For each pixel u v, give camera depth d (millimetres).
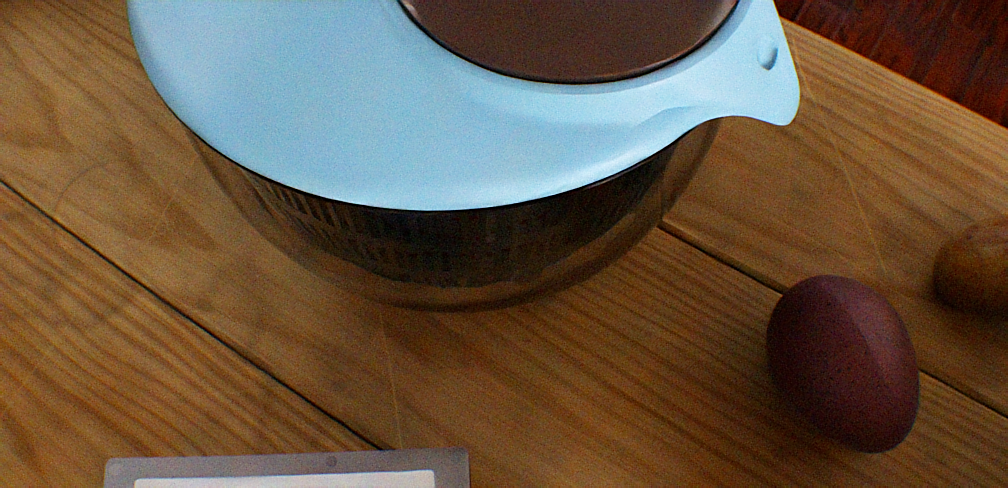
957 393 411
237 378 418
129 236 455
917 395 369
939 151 479
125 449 400
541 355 423
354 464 372
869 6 1540
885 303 377
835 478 393
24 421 406
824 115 491
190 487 366
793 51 513
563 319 432
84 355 423
